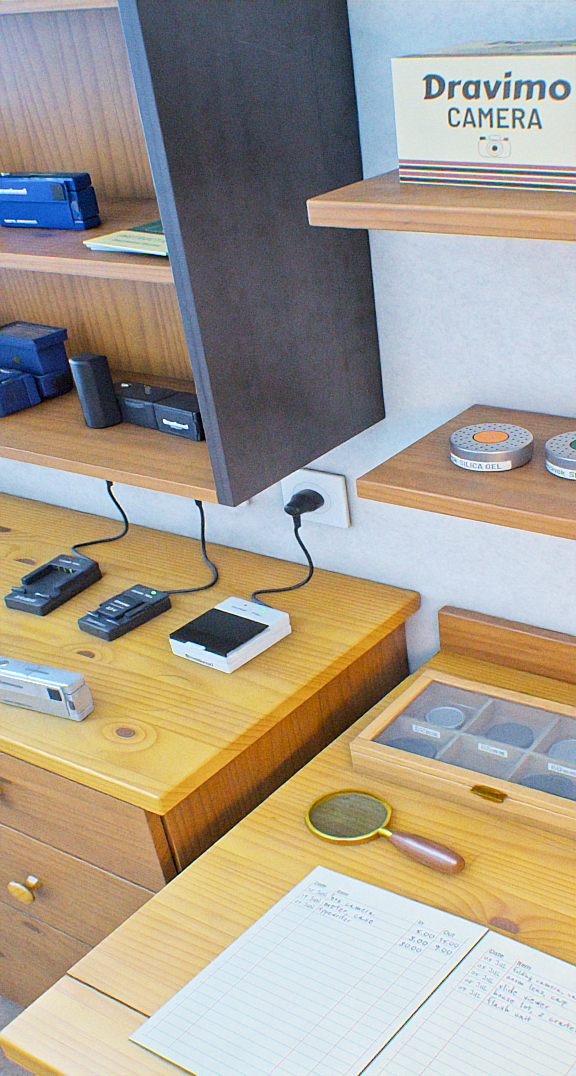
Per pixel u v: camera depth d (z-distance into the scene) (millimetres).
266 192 996
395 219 841
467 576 1331
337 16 999
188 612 1391
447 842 1107
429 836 1116
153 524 1598
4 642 1368
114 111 1200
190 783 1128
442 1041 893
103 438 1236
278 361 1079
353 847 1113
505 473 1027
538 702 1220
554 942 989
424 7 973
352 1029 913
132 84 1168
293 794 1188
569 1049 877
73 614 1411
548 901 1031
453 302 1126
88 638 1359
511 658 1339
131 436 1234
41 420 1300
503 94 805
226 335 1011
